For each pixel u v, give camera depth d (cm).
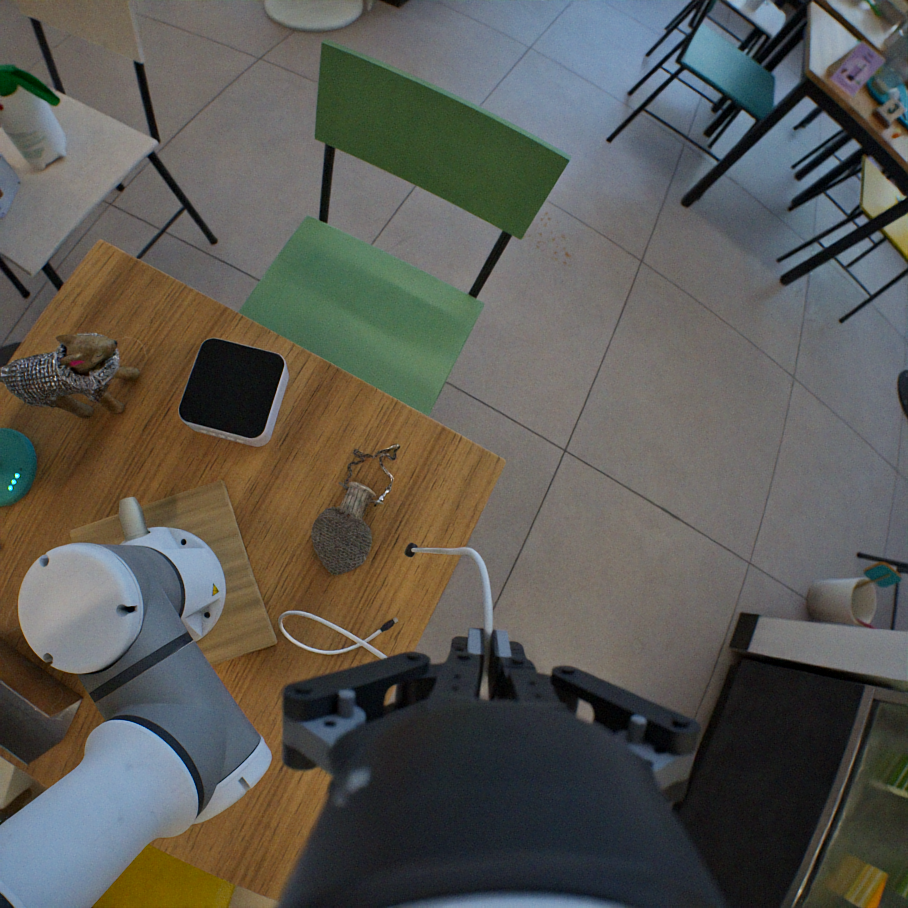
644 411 152.1
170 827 24.1
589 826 5.3
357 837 5.7
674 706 137.5
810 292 186.4
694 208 176.6
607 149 171.2
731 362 165.5
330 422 55.1
